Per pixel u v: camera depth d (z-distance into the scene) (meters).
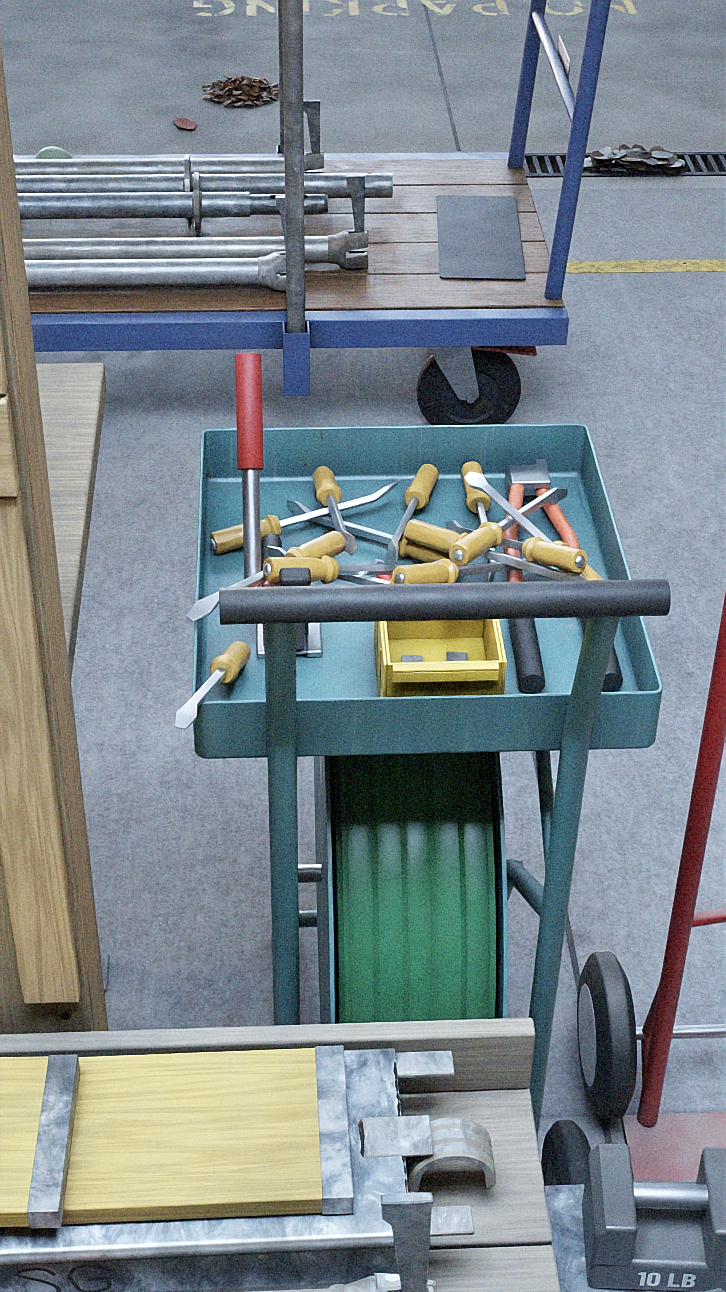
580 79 3.114
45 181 3.545
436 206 3.673
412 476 1.924
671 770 2.778
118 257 3.389
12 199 1.128
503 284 3.402
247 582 1.638
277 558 1.644
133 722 2.849
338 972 1.749
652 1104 2.209
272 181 3.568
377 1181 1.362
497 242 3.537
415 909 1.734
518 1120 1.494
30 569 1.215
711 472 3.456
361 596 1.368
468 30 5.375
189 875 2.585
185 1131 1.369
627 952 2.481
